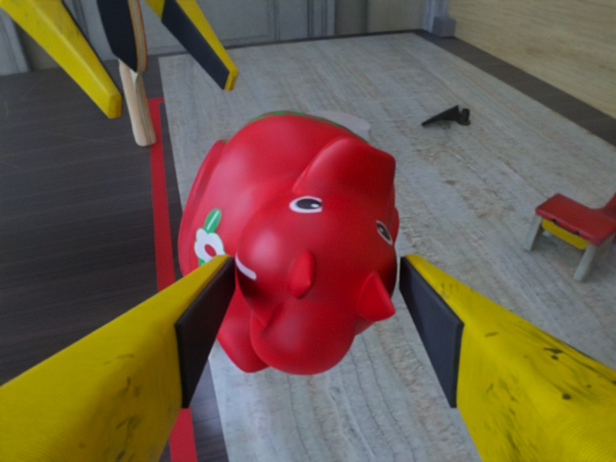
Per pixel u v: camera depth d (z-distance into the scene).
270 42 0.957
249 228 0.108
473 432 0.063
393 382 0.311
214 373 0.317
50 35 0.147
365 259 0.100
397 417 0.291
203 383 0.312
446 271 0.399
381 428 0.285
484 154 0.567
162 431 0.061
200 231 0.145
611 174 0.532
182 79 0.780
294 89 0.737
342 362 0.325
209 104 0.691
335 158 0.107
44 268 0.403
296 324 0.098
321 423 0.288
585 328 0.346
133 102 0.549
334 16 1.579
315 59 0.860
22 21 0.155
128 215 0.467
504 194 0.495
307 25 1.601
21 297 0.374
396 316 0.359
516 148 0.580
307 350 0.099
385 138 0.599
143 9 1.408
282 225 0.101
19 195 0.498
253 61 0.853
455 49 0.924
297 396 0.303
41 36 0.152
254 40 1.585
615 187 0.509
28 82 0.793
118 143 0.594
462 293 0.081
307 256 0.095
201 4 1.456
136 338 0.060
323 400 0.301
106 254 0.418
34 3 0.145
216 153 0.143
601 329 0.345
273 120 0.140
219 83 0.174
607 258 0.411
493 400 0.056
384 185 0.112
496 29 0.871
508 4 0.825
